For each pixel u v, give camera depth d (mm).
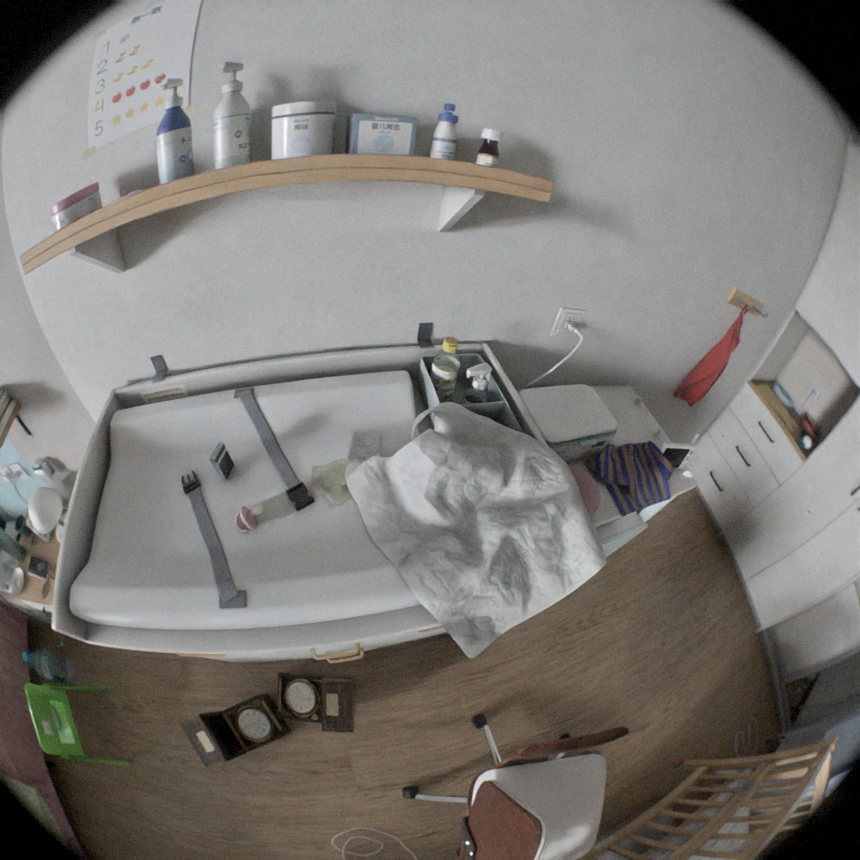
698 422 1574
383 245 544
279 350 662
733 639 1150
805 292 775
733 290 768
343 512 521
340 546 477
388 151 333
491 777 582
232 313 560
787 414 1177
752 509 1342
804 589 866
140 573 372
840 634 502
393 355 709
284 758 795
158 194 239
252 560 436
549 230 575
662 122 348
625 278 702
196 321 543
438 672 1106
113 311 443
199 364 619
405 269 594
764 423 1230
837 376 883
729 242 613
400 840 613
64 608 277
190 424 555
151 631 360
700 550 1530
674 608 1303
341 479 558
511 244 591
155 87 166
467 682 1087
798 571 938
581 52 244
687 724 881
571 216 552
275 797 669
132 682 801
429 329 719
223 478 519
